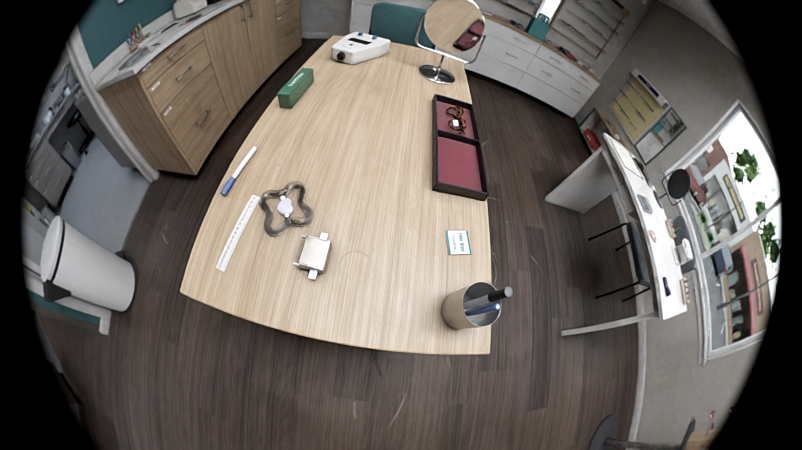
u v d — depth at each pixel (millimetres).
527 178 1683
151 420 417
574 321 1214
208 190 1138
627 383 1021
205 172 1183
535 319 1180
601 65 1799
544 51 1725
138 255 829
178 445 423
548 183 1726
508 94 2311
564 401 952
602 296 1268
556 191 1492
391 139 534
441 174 506
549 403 944
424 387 934
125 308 640
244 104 1466
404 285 392
